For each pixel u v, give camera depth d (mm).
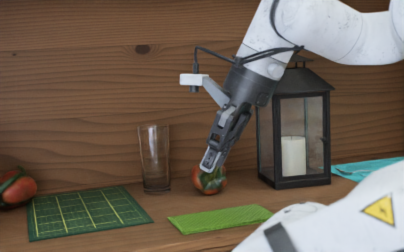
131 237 894
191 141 1304
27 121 1185
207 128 1312
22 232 950
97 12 1199
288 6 682
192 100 1291
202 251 873
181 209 1040
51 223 984
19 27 1155
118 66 1228
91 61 1209
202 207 1046
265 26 746
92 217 1008
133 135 1259
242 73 765
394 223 365
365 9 1399
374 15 720
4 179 1090
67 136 1215
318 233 394
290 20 673
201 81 807
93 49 1207
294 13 668
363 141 1449
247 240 449
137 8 1224
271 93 784
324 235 391
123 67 1232
